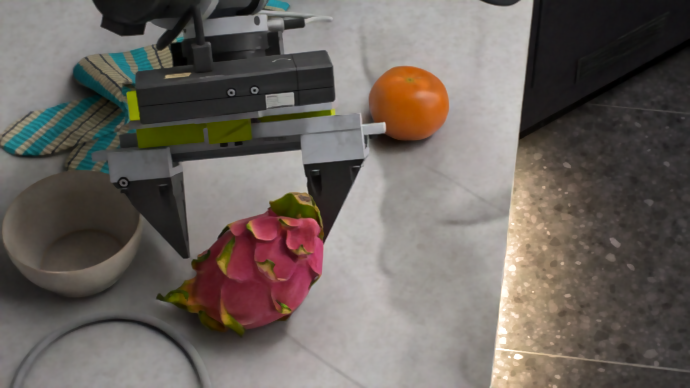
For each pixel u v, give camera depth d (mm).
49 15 1155
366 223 974
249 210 986
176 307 923
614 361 2037
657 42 2347
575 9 2121
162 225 891
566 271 2165
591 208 2261
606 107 2437
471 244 957
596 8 2157
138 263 952
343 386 873
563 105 2283
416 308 917
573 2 2105
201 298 882
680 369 2023
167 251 960
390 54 1107
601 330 2079
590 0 2132
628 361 2036
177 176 892
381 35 1124
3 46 1127
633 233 2219
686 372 2019
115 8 787
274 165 1018
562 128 2401
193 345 900
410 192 995
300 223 848
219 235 886
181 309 922
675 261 2174
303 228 848
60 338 907
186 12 791
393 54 1107
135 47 1121
